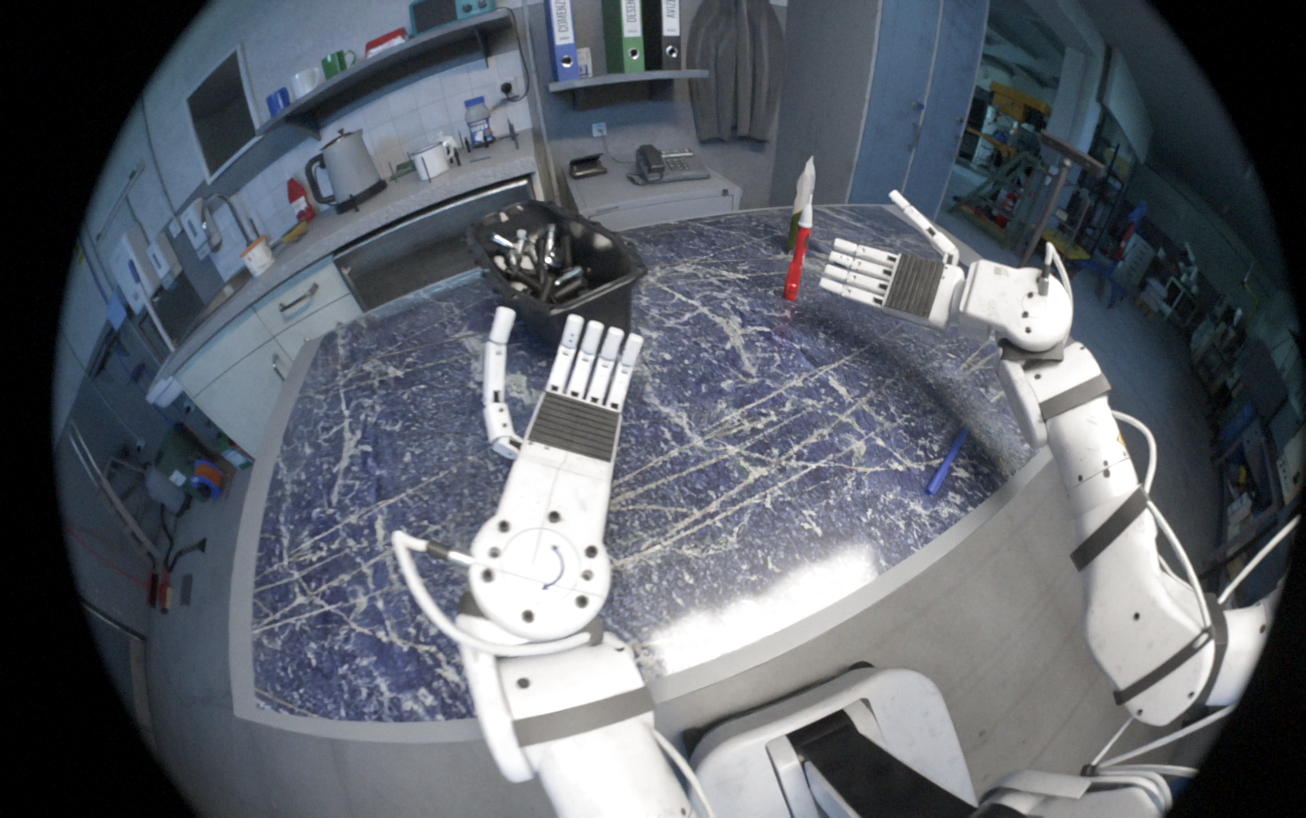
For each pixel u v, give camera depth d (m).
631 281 0.388
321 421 0.425
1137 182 2.335
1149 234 2.598
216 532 0.890
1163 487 0.911
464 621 0.160
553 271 0.545
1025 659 0.692
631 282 0.389
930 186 1.121
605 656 0.184
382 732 0.194
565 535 0.201
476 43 0.664
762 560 0.317
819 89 0.932
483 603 0.158
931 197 1.169
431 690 0.232
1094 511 0.170
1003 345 0.264
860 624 0.869
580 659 0.179
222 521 0.938
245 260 0.471
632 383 0.449
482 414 0.425
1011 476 0.349
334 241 0.560
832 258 0.420
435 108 0.778
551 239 0.537
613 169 1.056
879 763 0.311
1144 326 2.053
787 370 0.458
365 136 0.719
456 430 0.411
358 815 0.377
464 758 0.624
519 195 0.704
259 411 0.752
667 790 0.133
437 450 0.393
